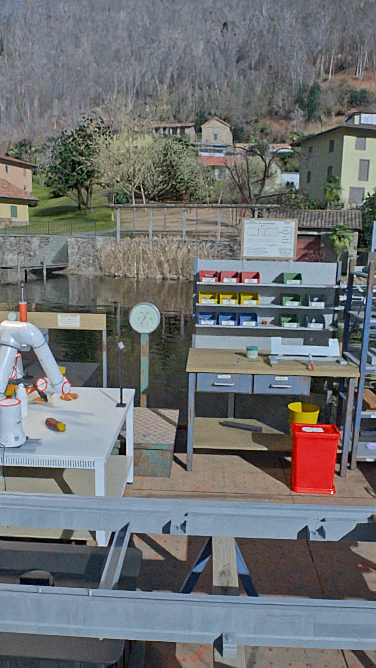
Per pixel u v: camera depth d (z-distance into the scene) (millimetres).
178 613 1424
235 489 3588
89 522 1990
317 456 3514
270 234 4101
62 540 2926
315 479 3552
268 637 1430
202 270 4192
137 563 1946
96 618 1447
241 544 2932
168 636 1441
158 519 1975
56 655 1497
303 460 3529
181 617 1435
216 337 4306
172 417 4180
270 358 3838
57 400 3245
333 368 3708
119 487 3113
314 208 47920
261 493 3539
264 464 4004
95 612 1443
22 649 1514
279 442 3908
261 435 4041
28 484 3116
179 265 29996
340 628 1422
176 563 2745
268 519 1926
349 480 3759
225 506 1963
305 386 3669
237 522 1964
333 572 2694
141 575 2638
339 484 3693
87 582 1828
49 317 4315
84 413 3020
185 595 1460
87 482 3165
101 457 2423
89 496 2013
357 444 3880
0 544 2039
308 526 1941
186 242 29646
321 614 1407
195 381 3711
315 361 3867
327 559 2806
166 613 1426
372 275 3623
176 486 3612
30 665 1537
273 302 4228
